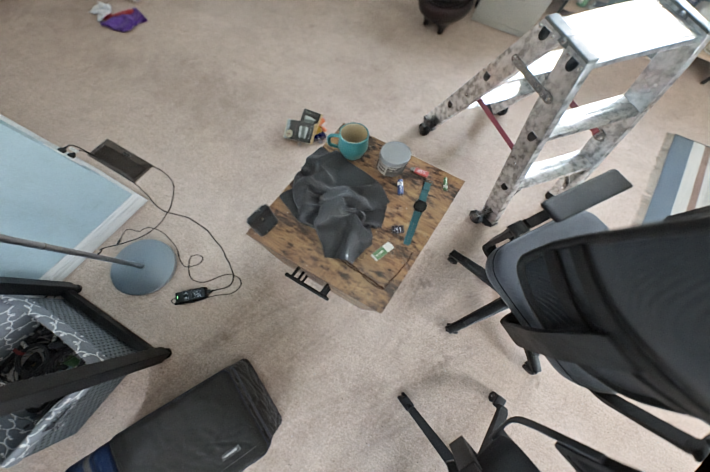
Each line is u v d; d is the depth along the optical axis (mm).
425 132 1482
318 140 1513
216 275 1255
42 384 647
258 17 1840
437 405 1097
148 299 1213
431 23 1851
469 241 1333
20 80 1615
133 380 1106
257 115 1563
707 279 351
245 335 1171
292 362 1140
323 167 759
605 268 496
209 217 1349
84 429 1049
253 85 1639
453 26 1845
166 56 1705
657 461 1050
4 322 1004
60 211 1065
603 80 1703
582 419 1092
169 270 1228
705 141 1559
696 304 370
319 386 1112
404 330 1191
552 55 1037
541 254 668
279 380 1116
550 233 845
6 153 839
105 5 1802
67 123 1521
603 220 1384
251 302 1218
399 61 1727
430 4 1625
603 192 657
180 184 1407
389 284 686
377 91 1640
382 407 1091
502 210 1212
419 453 1043
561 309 649
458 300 1238
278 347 1158
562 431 1077
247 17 1838
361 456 1036
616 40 751
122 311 1193
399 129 1548
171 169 1436
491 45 1791
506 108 1529
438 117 1394
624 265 455
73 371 735
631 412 674
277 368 1131
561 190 1325
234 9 1862
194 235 1317
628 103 966
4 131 807
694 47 791
